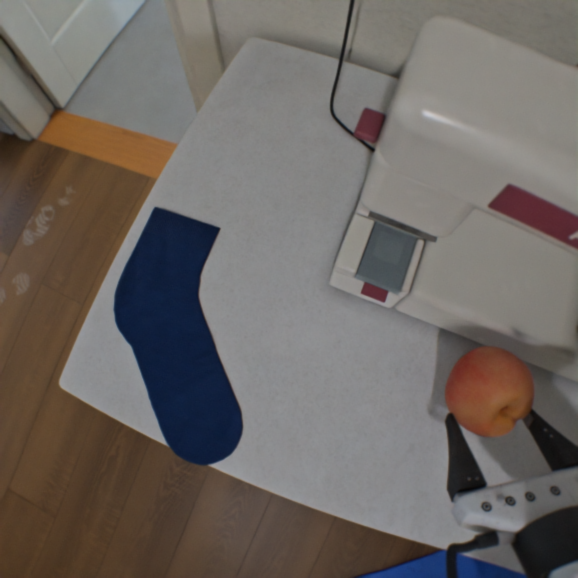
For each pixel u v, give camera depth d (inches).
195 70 26.70
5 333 45.76
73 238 49.28
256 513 40.78
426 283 14.45
